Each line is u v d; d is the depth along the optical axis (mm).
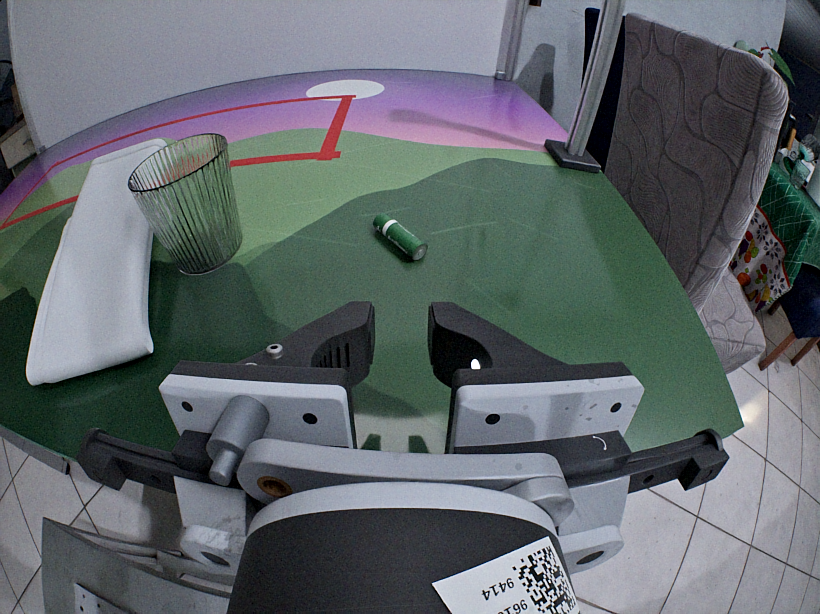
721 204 340
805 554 423
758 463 774
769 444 814
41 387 162
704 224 386
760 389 981
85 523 565
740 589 477
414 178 336
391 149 375
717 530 653
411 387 199
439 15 539
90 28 347
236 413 58
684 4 699
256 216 289
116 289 187
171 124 463
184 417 66
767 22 530
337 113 446
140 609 218
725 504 705
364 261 259
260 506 64
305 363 91
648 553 657
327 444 68
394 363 208
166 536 629
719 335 570
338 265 255
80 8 281
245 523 54
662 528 699
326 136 394
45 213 312
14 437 433
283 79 589
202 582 574
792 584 362
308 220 287
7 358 167
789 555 468
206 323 216
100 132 511
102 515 604
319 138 390
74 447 144
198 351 202
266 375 68
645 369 213
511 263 268
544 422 67
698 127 343
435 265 261
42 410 151
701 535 657
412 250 252
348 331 111
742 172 284
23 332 188
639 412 192
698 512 709
